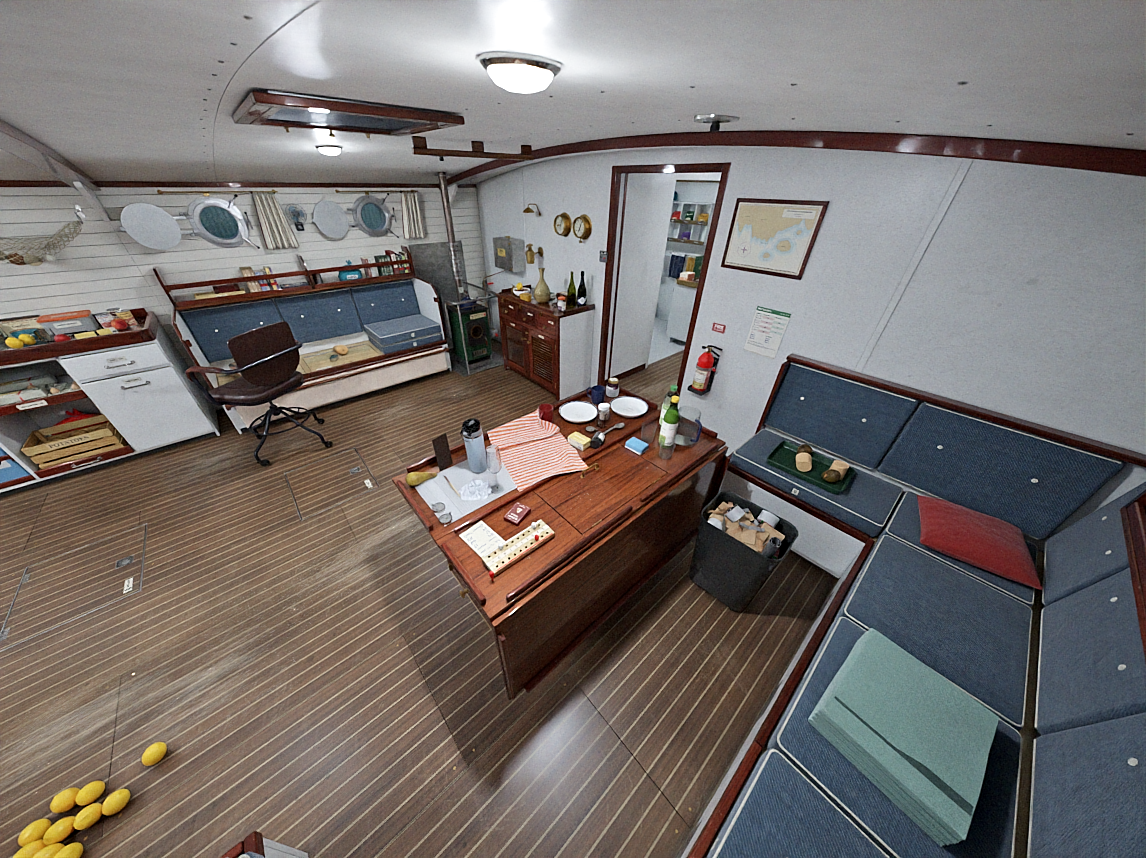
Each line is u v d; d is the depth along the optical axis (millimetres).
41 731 1439
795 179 1938
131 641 1721
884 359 1939
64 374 2744
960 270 1622
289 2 449
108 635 1743
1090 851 788
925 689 1100
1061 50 352
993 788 994
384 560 2102
